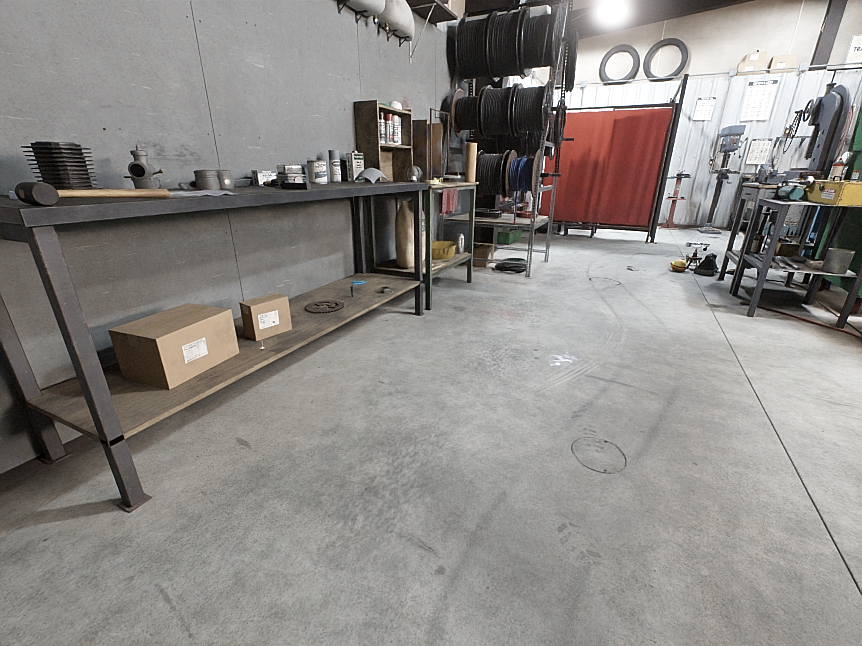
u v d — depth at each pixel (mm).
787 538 1167
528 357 2279
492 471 1419
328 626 936
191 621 945
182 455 1489
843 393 1928
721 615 964
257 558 1099
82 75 1405
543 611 971
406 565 1081
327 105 2500
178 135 1728
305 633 922
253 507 1263
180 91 1706
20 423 1408
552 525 1205
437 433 1621
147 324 1481
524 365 2186
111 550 1119
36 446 1459
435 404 1820
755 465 1455
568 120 5817
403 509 1259
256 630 928
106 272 1569
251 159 2073
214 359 1598
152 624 939
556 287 3631
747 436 1613
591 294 3433
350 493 1320
